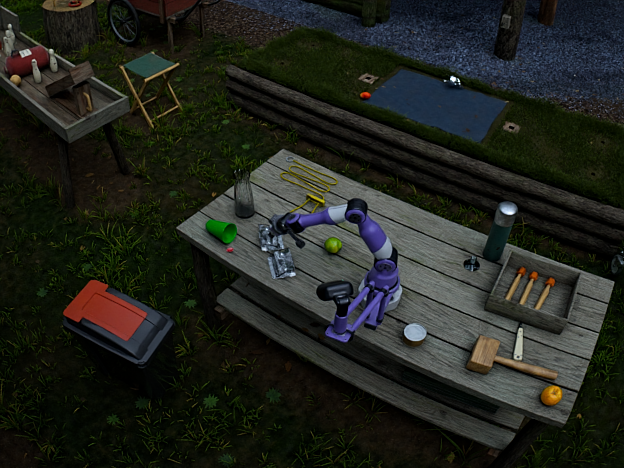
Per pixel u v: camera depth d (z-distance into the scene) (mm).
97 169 3347
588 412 1804
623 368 1998
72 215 2921
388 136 3357
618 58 5222
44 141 3558
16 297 2280
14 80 3017
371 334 1577
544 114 3515
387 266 1596
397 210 2143
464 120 3453
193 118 3985
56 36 4733
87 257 2637
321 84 3790
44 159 3372
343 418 1900
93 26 4940
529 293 1703
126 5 4833
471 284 1772
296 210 2126
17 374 1852
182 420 1805
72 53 4824
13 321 2133
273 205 2146
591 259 2712
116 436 1685
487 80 4702
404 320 1630
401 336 1568
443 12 6132
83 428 1683
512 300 1679
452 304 1689
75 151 3497
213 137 3784
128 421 1769
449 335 1565
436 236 2004
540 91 4552
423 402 1744
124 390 1917
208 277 2106
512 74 4825
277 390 2023
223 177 3393
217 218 2054
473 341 1536
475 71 4850
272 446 1751
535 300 1670
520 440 1375
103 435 1674
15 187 3068
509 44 5007
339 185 2280
